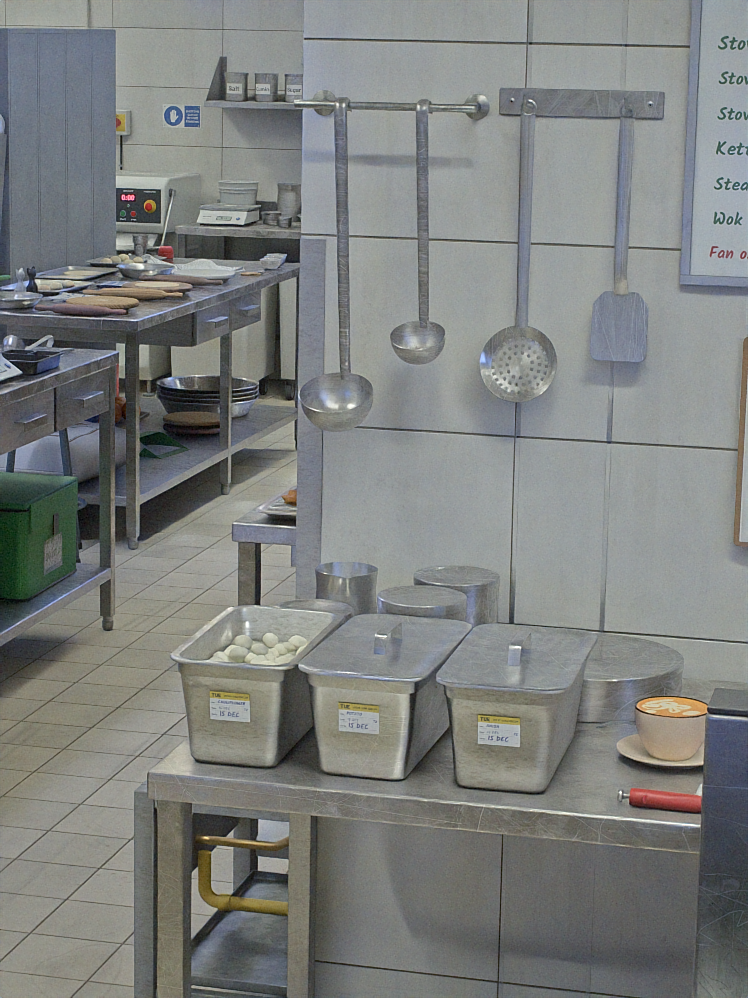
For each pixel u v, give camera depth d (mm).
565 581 3722
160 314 8471
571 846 3800
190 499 9342
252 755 3177
